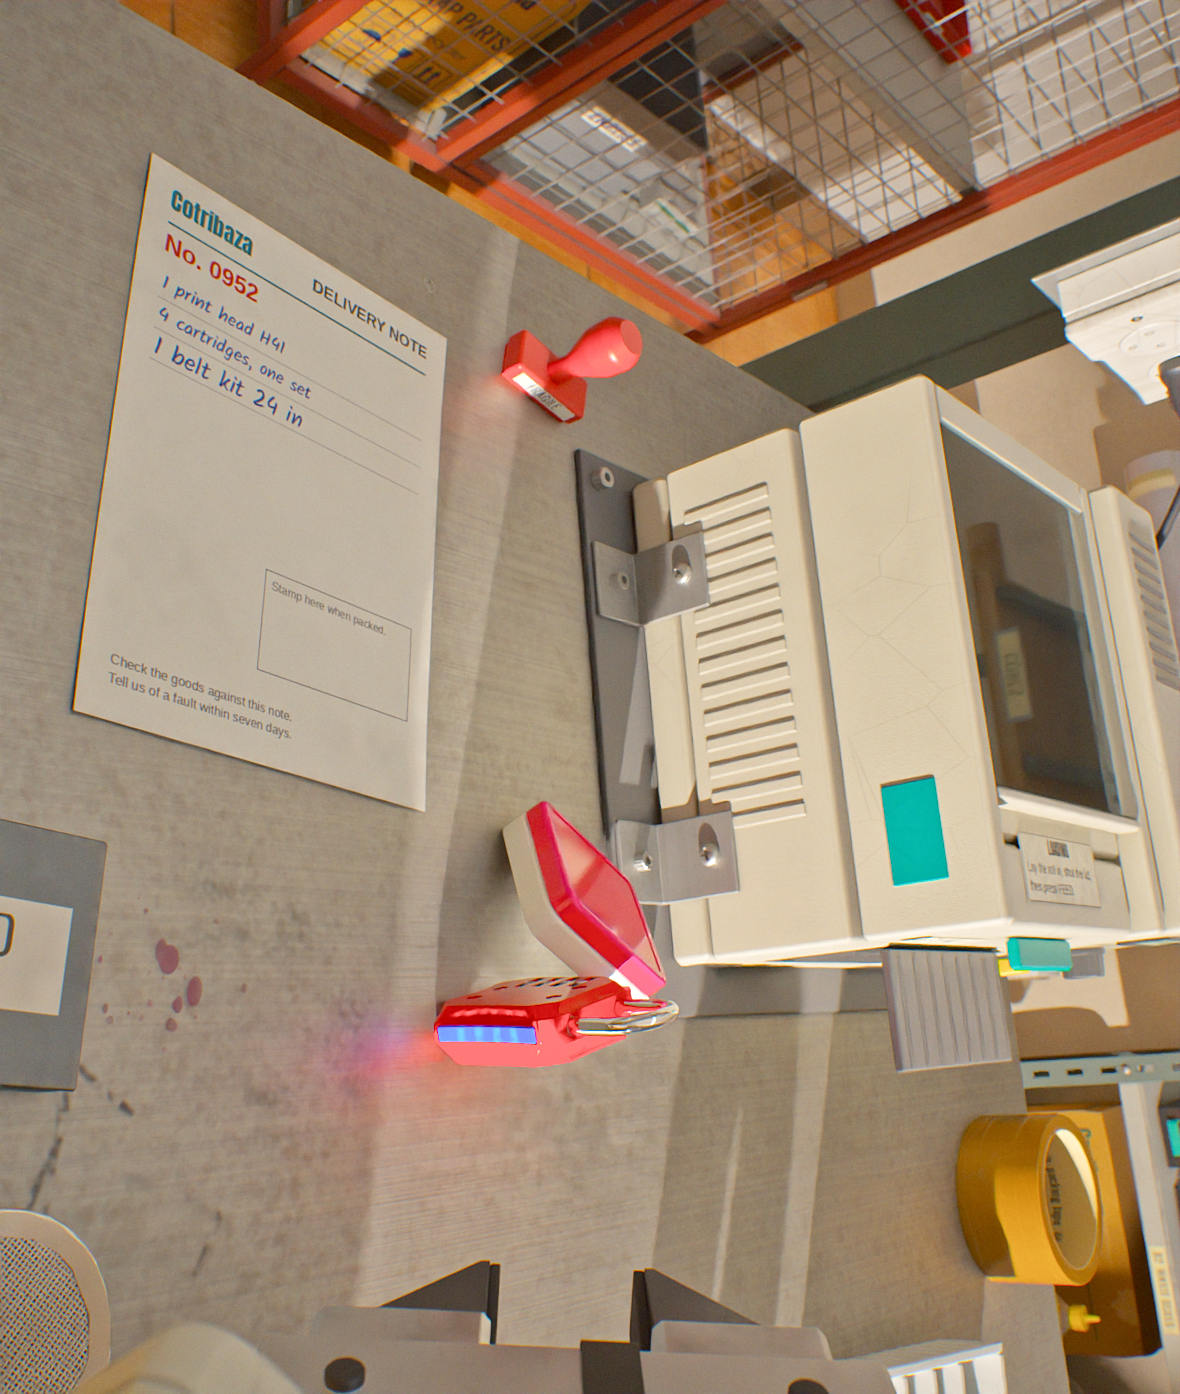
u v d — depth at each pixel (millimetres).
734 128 2646
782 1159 662
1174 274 717
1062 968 621
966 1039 633
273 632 494
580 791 608
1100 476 2616
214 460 491
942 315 840
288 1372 203
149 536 462
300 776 489
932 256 2926
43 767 415
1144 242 727
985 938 592
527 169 1947
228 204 522
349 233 574
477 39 1762
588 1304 540
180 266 499
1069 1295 2182
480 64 1739
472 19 1727
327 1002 476
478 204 2111
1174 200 759
